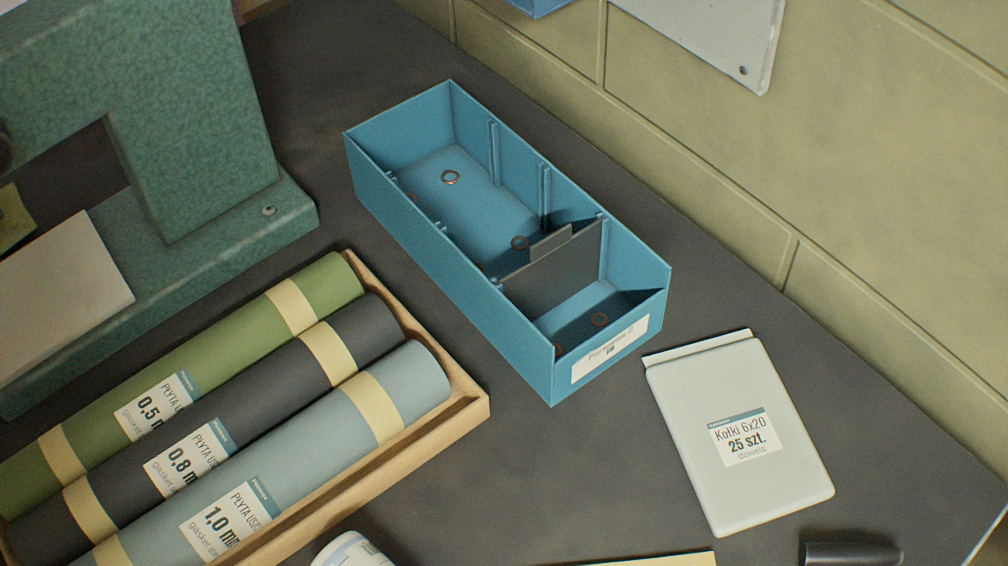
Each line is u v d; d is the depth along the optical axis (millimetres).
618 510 638
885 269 666
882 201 632
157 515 580
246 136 752
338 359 670
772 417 666
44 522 572
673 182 846
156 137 685
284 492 608
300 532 607
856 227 671
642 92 808
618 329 681
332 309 713
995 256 561
